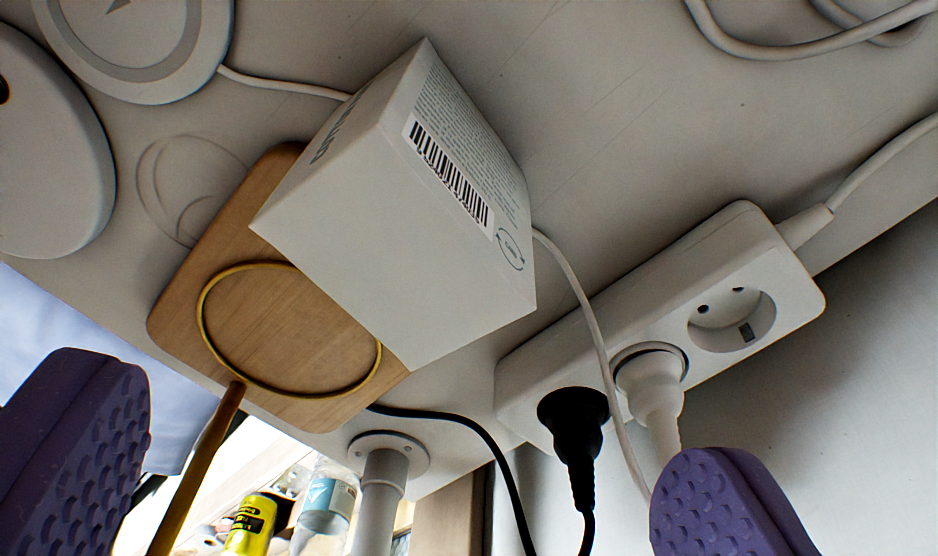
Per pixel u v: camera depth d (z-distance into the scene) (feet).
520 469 1.299
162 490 4.819
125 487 0.223
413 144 0.469
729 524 0.248
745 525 0.235
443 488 1.407
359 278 0.518
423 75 0.582
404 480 1.182
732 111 0.711
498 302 0.525
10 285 2.627
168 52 0.679
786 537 0.226
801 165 0.750
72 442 0.172
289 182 0.499
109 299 1.006
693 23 0.647
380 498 1.120
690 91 0.700
